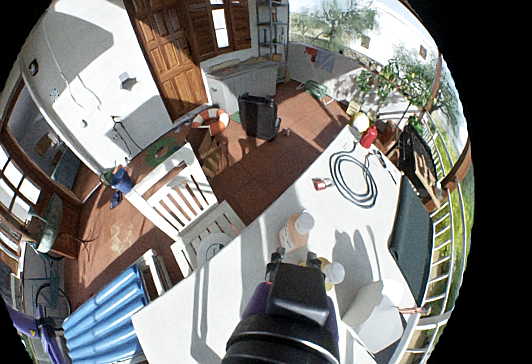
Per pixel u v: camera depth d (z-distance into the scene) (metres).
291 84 2.480
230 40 1.608
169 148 1.841
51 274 0.670
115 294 0.603
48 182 0.951
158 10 0.809
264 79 1.871
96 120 1.178
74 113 0.876
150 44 1.100
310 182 0.415
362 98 1.466
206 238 0.643
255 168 1.393
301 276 0.063
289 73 2.581
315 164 0.448
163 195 0.513
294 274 0.066
